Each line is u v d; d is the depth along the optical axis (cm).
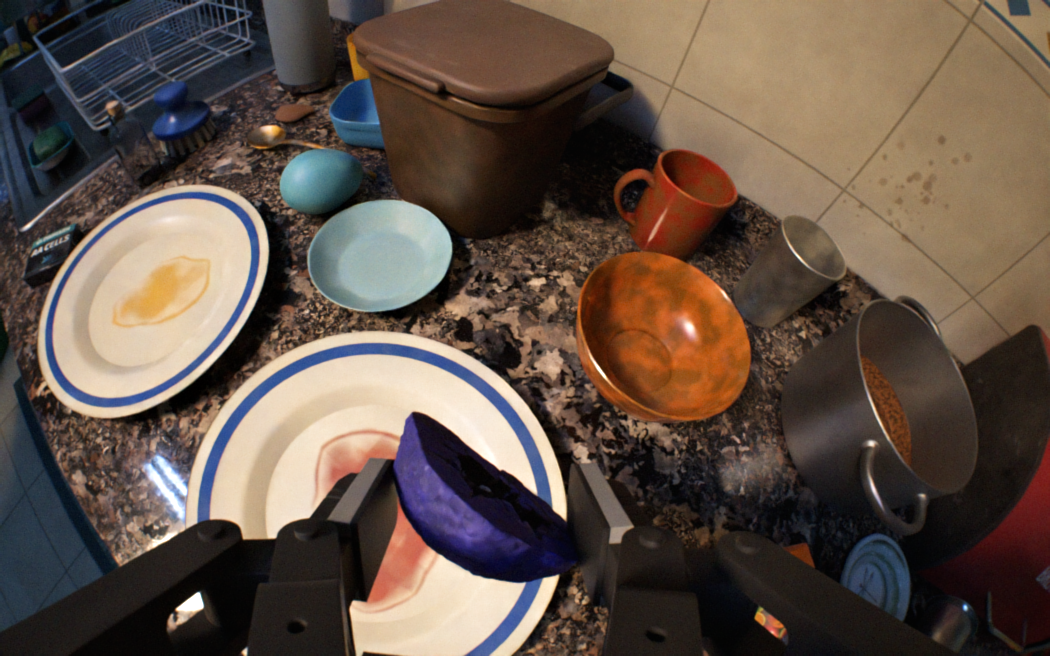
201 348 25.6
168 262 30.4
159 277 29.4
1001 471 18.8
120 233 29.8
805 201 35.6
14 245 28.2
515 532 8.6
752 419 30.9
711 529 25.6
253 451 22.9
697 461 28.4
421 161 31.7
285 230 34.6
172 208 32.2
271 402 24.7
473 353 30.8
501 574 8.7
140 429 22.9
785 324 37.3
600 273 30.1
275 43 40.4
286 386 25.4
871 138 27.6
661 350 33.0
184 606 17.6
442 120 26.6
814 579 5.1
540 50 26.7
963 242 26.4
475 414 26.7
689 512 26.1
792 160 33.9
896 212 29.9
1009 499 16.6
